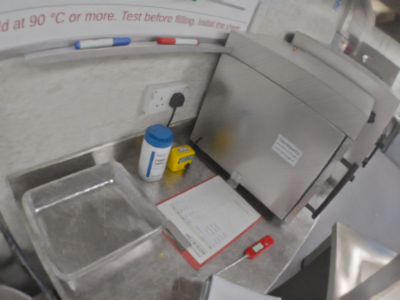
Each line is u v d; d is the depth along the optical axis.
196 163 0.923
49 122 0.519
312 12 1.178
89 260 0.504
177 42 0.607
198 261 0.609
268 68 0.690
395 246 2.272
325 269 0.830
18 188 0.512
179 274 0.566
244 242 0.711
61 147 0.594
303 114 0.659
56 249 0.484
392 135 4.423
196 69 0.824
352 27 2.045
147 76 0.684
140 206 0.657
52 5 0.337
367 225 2.439
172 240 0.636
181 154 0.819
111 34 0.490
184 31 0.645
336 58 0.988
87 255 0.512
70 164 0.629
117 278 0.499
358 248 0.804
